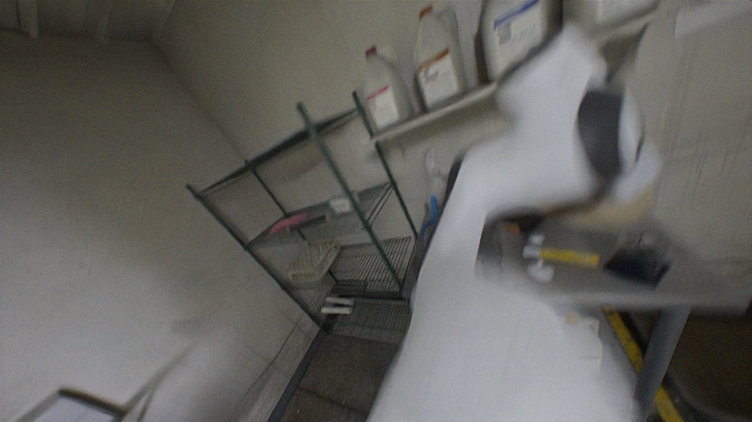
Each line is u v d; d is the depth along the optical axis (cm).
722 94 62.5
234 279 136.3
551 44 19.7
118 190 100.7
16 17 80.7
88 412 81.4
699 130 68.2
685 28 57.8
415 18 76.1
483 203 26.2
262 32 97.1
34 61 87.1
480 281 12.3
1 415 70.3
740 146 67.2
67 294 84.5
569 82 19.1
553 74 19.5
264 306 149.6
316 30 89.1
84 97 96.7
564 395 7.7
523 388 7.9
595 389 8.1
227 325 128.8
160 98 119.9
